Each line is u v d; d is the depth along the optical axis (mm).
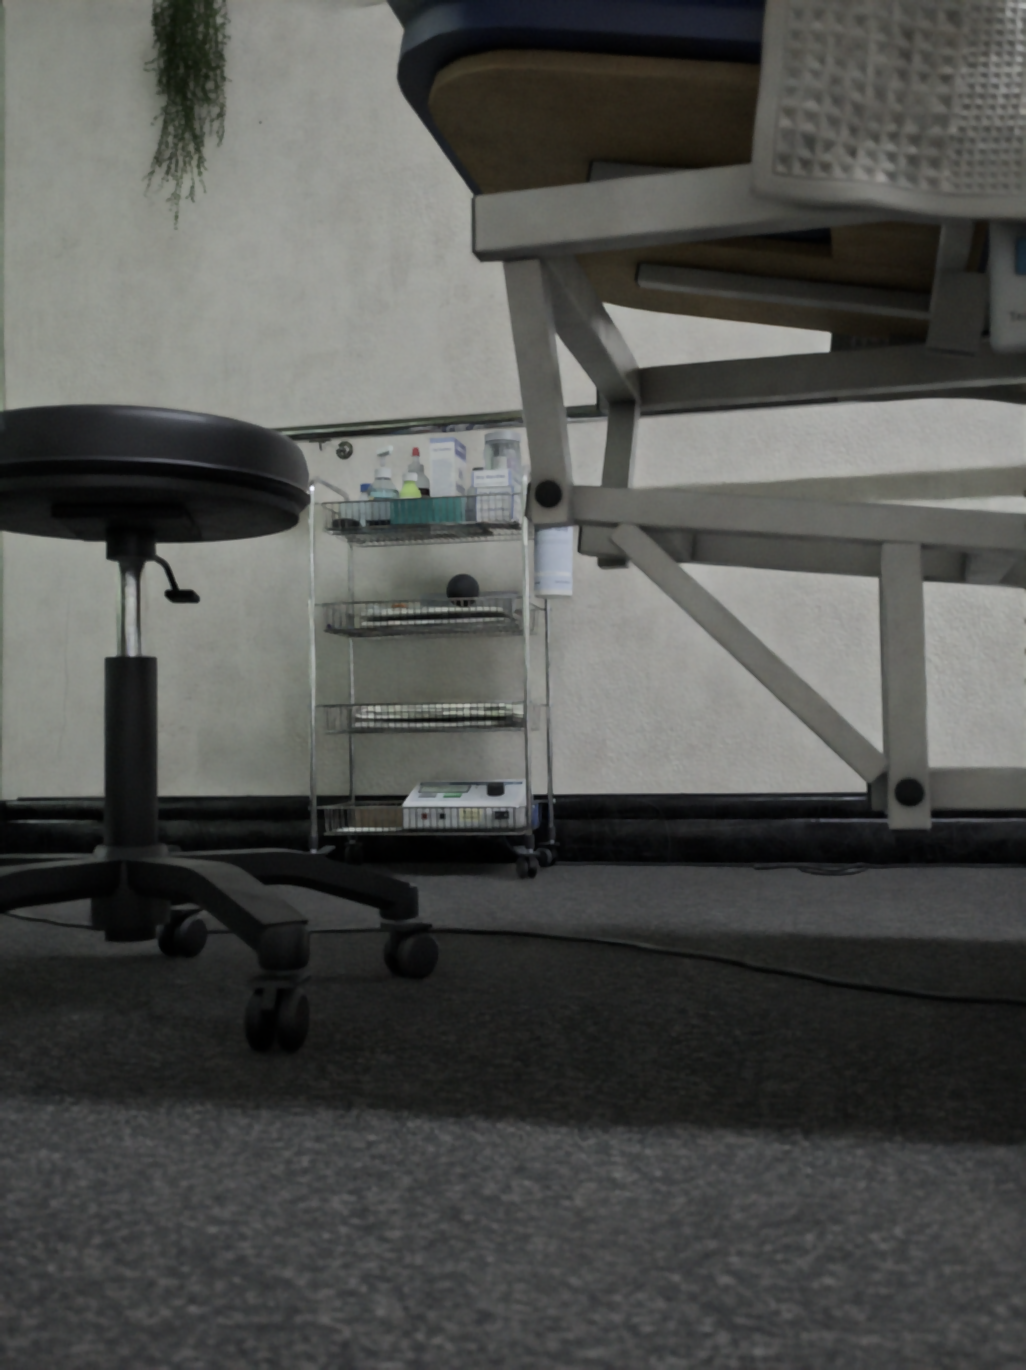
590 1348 536
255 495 1229
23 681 3054
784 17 857
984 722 2574
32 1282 611
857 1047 1057
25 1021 1206
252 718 2921
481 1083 961
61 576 3044
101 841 2958
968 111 822
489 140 1092
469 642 2816
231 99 2999
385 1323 562
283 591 2918
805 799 2617
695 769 2696
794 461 2678
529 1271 615
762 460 2693
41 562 3057
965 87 826
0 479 1169
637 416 1421
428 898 2144
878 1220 675
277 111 2972
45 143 3103
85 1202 719
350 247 2917
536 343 1019
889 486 2634
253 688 2924
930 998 1248
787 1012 1198
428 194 2881
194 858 1301
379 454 2636
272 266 2958
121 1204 715
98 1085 971
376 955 1562
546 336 1015
